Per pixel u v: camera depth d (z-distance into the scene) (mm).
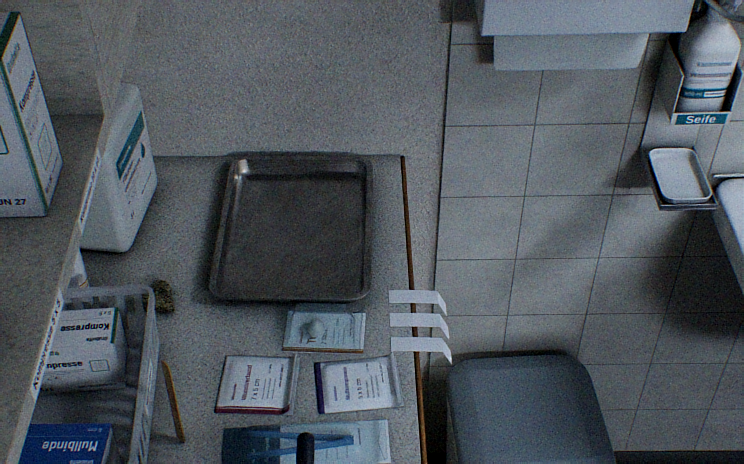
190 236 1527
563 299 1922
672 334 2001
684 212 1776
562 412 1873
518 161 1684
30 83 693
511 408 1878
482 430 1841
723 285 1908
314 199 1588
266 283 1455
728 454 2284
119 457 1211
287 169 1632
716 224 1693
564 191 1734
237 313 1416
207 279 1463
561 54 1466
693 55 1451
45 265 687
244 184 1612
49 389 1302
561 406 1883
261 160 1624
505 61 1470
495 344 2007
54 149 744
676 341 2016
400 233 1537
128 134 1441
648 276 1885
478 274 1868
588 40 1451
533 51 1460
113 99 838
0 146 678
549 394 1902
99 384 1305
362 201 1583
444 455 2262
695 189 1599
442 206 1749
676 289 1912
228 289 1446
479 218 1771
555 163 1690
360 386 1316
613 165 1697
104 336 1262
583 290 1906
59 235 708
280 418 1288
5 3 741
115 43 851
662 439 2244
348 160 1623
